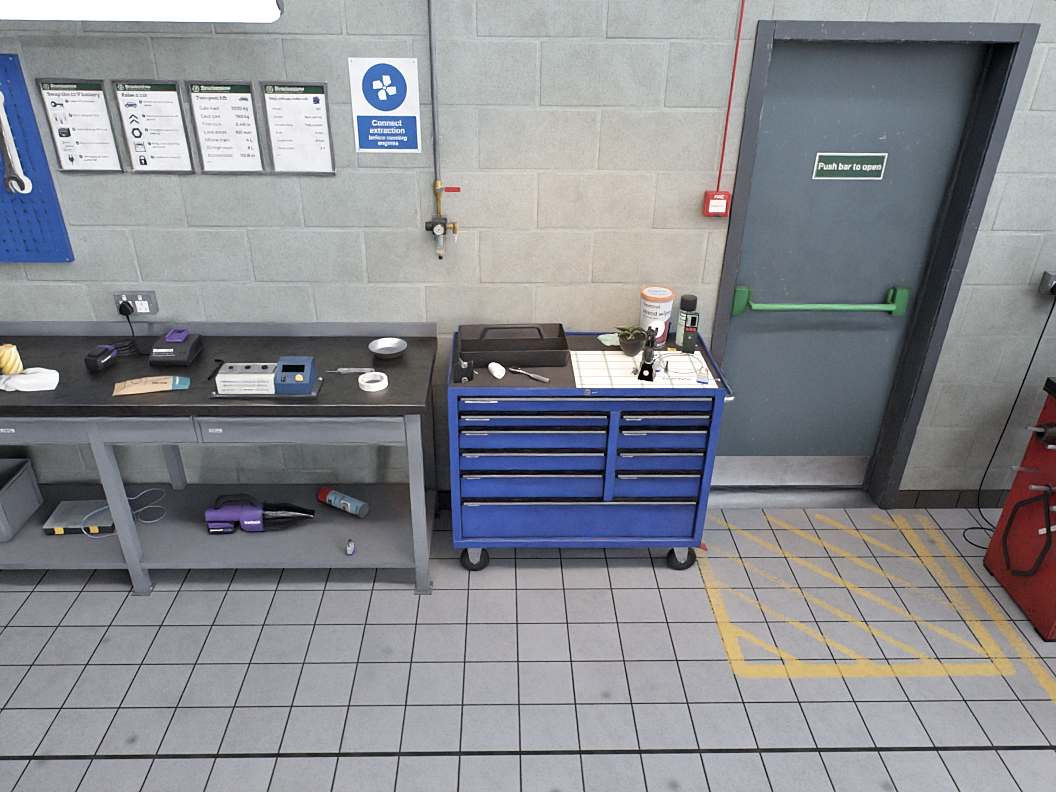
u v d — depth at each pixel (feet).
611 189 9.860
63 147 9.457
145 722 8.777
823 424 12.223
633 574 11.007
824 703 9.116
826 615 10.354
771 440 12.350
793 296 11.157
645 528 10.562
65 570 10.934
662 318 10.114
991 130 9.592
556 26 8.935
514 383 9.464
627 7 8.853
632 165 9.719
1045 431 9.720
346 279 10.374
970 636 10.060
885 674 9.503
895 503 12.358
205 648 9.729
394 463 11.822
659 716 8.930
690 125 9.499
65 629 9.975
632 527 10.549
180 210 9.881
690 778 8.254
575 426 9.793
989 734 8.774
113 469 9.607
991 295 10.673
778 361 11.664
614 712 8.971
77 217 9.895
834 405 12.058
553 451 9.870
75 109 9.248
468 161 9.656
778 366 11.705
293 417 9.166
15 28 8.832
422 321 10.694
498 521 10.453
